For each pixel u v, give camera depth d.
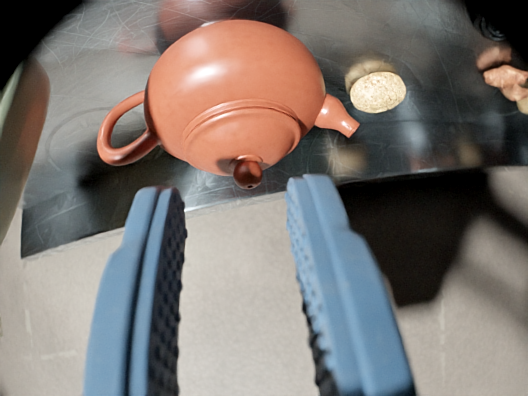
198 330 0.218
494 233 0.235
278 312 0.221
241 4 0.088
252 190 0.198
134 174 0.201
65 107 0.113
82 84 0.104
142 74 0.116
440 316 0.221
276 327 0.219
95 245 0.229
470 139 0.212
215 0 0.083
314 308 0.052
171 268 0.059
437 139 0.210
